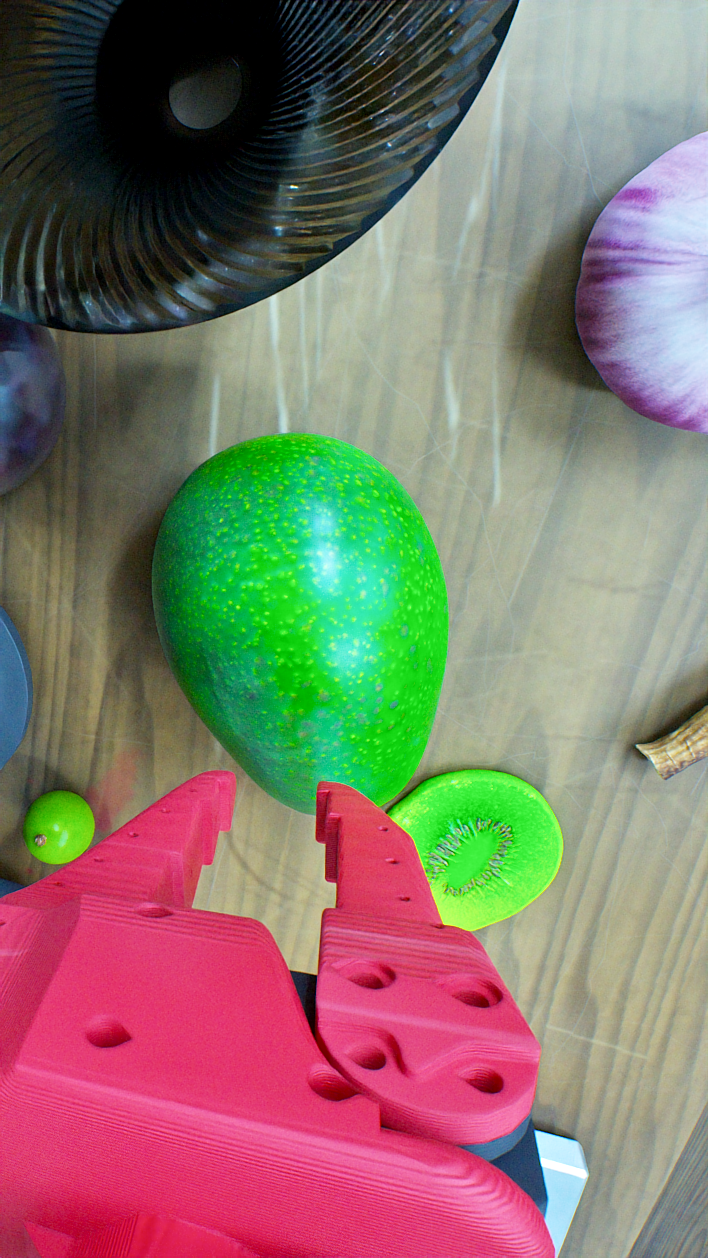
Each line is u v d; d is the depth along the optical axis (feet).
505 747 0.736
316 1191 0.216
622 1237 0.821
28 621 0.888
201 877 0.894
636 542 0.654
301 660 0.558
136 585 0.830
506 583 0.699
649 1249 3.409
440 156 0.633
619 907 0.735
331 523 0.554
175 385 0.761
